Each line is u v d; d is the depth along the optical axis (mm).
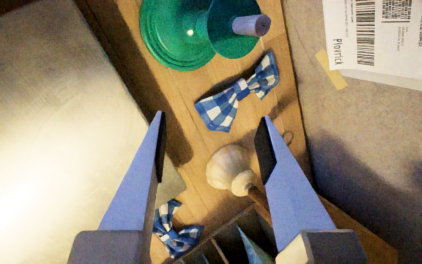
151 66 285
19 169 229
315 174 531
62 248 279
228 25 182
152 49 270
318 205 99
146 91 293
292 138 437
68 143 239
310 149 494
